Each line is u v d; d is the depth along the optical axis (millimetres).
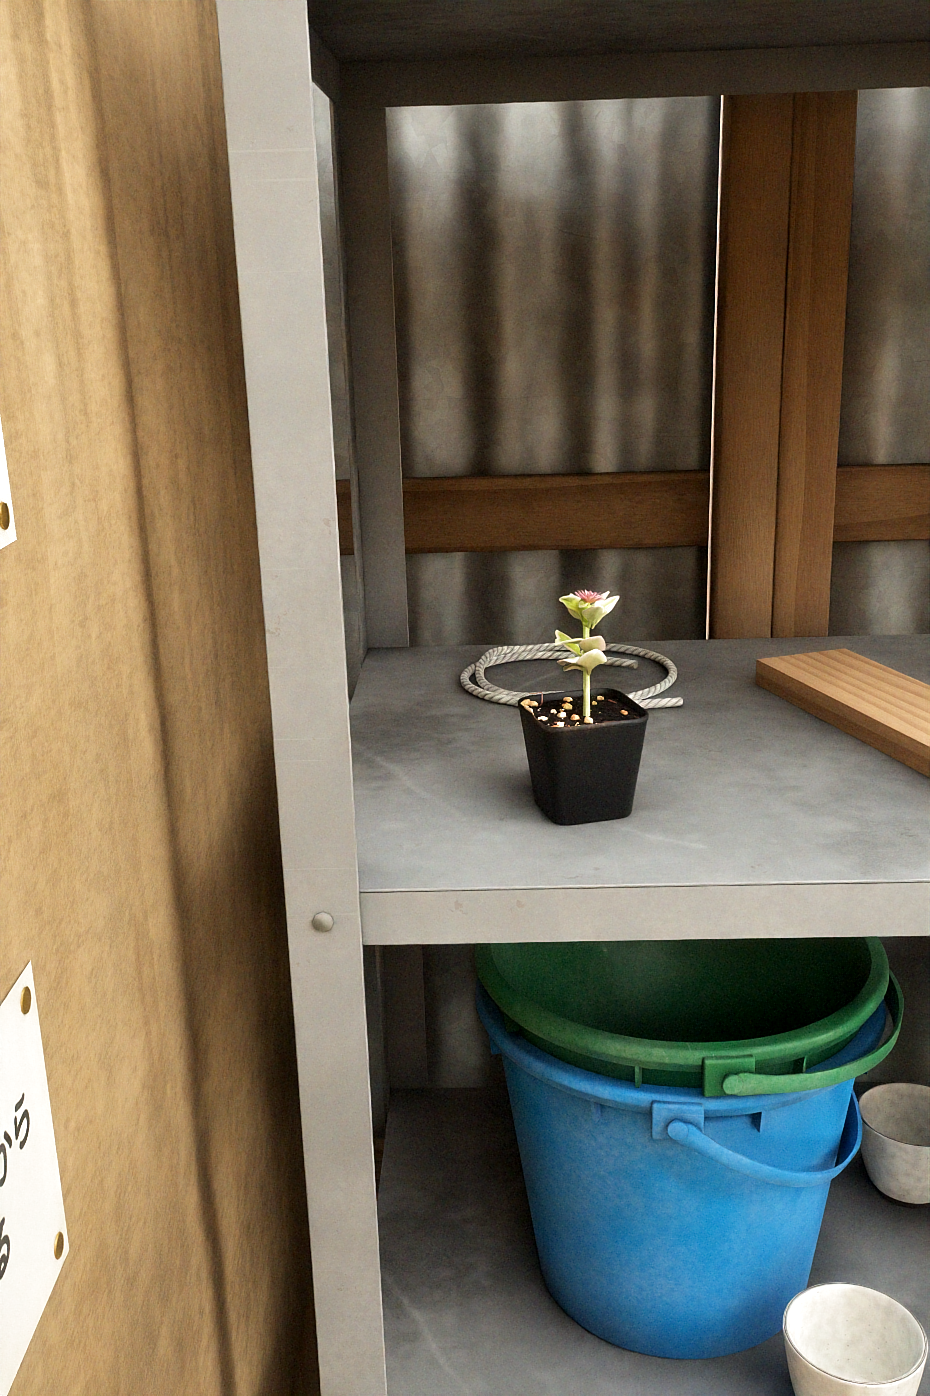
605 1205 869
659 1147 832
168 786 689
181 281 746
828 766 809
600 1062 826
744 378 1043
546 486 1118
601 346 1104
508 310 1097
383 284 1007
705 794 772
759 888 664
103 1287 563
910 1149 1008
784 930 671
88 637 560
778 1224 873
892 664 1003
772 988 1014
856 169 1074
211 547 808
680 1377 893
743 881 664
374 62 959
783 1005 1008
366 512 1058
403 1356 917
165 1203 666
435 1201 1065
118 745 600
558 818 734
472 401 1131
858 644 1057
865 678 911
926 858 683
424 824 743
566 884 666
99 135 596
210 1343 760
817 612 1097
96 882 564
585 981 1038
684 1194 845
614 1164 850
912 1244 1006
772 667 941
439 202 1084
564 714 737
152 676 662
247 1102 882
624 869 681
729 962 1034
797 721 888
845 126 989
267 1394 934
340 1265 730
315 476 604
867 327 1102
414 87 965
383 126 975
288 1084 1049
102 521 584
